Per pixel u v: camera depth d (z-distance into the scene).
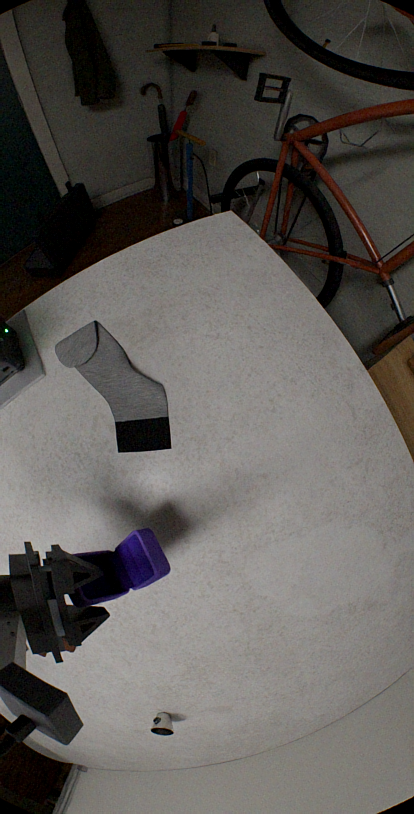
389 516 0.344
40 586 0.132
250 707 0.256
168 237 0.424
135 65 0.394
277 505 0.345
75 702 0.234
